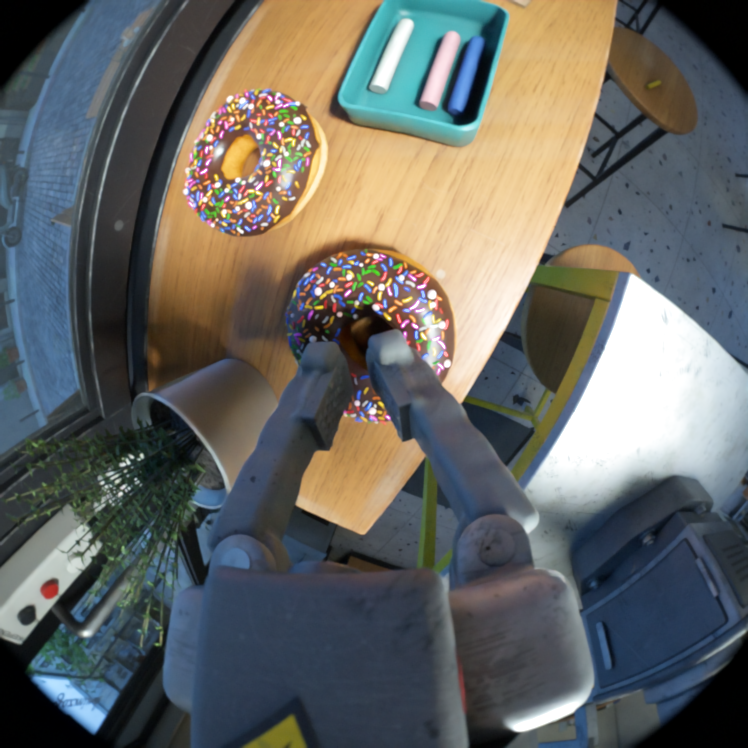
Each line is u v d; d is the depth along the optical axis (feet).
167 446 0.414
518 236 0.480
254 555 0.178
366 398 0.497
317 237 0.563
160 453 0.425
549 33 0.229
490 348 0.578
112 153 0.334
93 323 0.534
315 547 4.742
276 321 0.655
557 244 3.184
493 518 0.181
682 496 0.483
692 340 0.432
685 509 0.460
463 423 0.276
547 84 0.313
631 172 2.339
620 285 0.482
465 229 0.499
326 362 0.361
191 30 0.230
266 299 0.639
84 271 0.455
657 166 2.079
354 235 0.548
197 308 0.690
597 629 0.471
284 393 0.353
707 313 2.607
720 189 1.537
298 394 0.347
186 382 0.525
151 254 0.660
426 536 1.509
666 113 0.580
